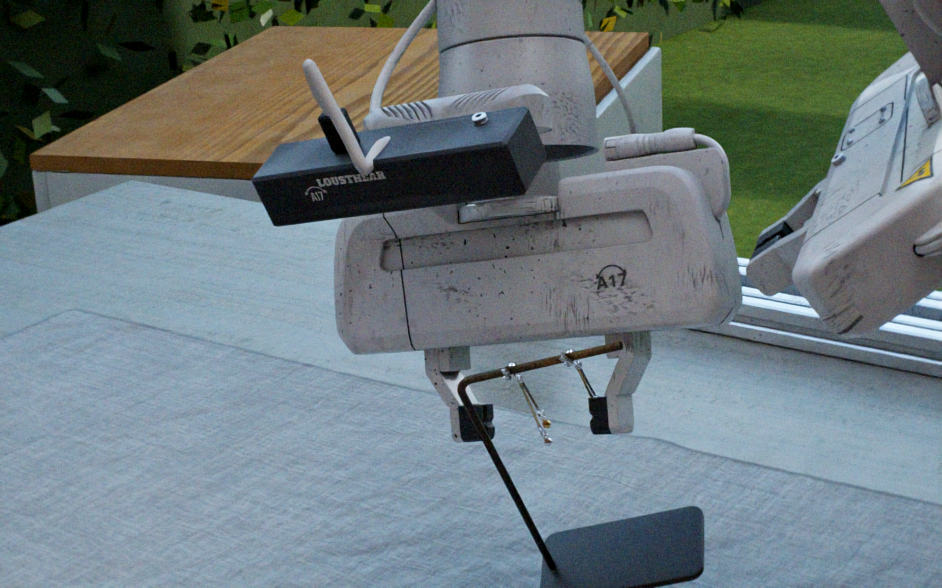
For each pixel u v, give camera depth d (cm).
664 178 79.9
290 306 141.6
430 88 240.3
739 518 104.0
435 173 72.7
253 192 210.5
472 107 78.1
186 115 232.2
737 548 100.6
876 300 65.5
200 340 135.2
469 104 78.3
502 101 77.5
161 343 135.0
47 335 137.7
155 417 121.8
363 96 237.7
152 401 124.5
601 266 81.3
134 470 114.0
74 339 136.6
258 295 144.4
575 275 82.0
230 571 100.8
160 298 144.8
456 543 102.7
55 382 128.6
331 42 271.5
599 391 122.8
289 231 160.0
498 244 84.2
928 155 66.5
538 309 82.8
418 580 98.9
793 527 102.6
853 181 71.0
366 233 86.9
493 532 103.6
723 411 118.7
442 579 98.5
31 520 107.9
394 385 125.2
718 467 110.5
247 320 139.1
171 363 131.1
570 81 82.7
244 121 227.8
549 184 141.3
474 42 82.8
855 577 96.8
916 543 100.0
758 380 123.3
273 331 136.6
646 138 81.7
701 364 126.5
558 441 115.2
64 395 126.2
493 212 82.5
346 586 98.6
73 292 147.2
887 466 109.7
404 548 102.5
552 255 82.5
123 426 120.6
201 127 225.9
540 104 77.5
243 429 119.3
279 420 120.4
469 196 72.8
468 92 82.5
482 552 101.0
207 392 125.6
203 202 169.8
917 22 69.2
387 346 86.9
